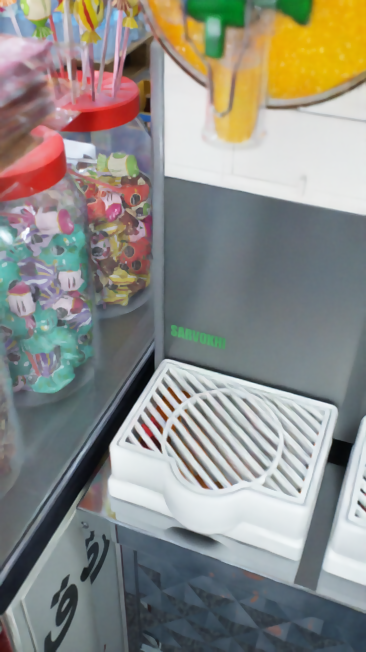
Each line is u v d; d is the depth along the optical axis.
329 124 0.445
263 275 0.543
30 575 0.560
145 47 4.061
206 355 0.624
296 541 0.532
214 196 0.515
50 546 0.586
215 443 0.569
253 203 0.506
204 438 0.561
